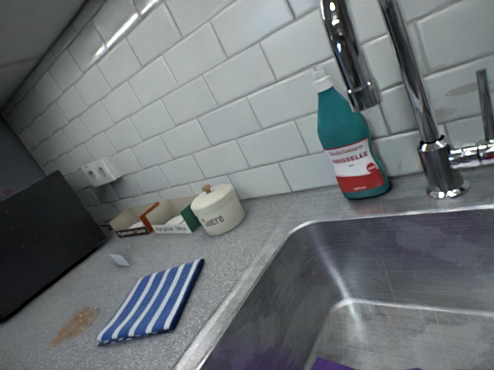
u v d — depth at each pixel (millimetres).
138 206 1002
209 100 685
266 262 503
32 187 885
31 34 746
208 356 388
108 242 1013
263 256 522
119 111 869
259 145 677
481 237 412
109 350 490
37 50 856
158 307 518
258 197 763
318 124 515
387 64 472
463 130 465
